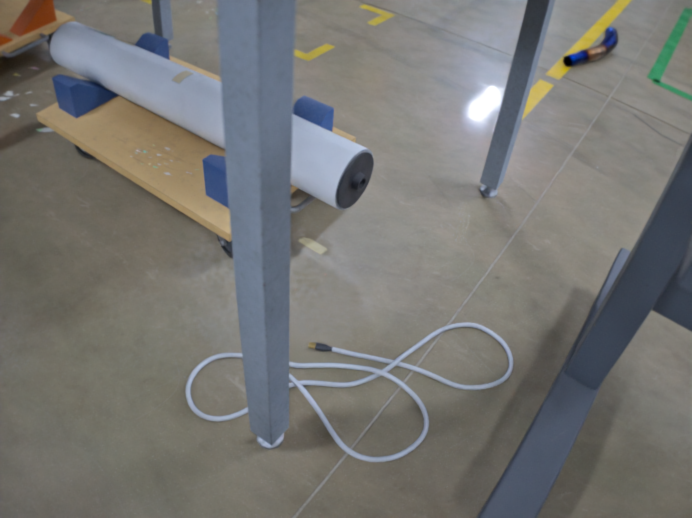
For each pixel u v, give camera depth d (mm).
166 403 944
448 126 1582
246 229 570
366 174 1095
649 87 1896
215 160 1062
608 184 1458
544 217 1342
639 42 2188
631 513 843
